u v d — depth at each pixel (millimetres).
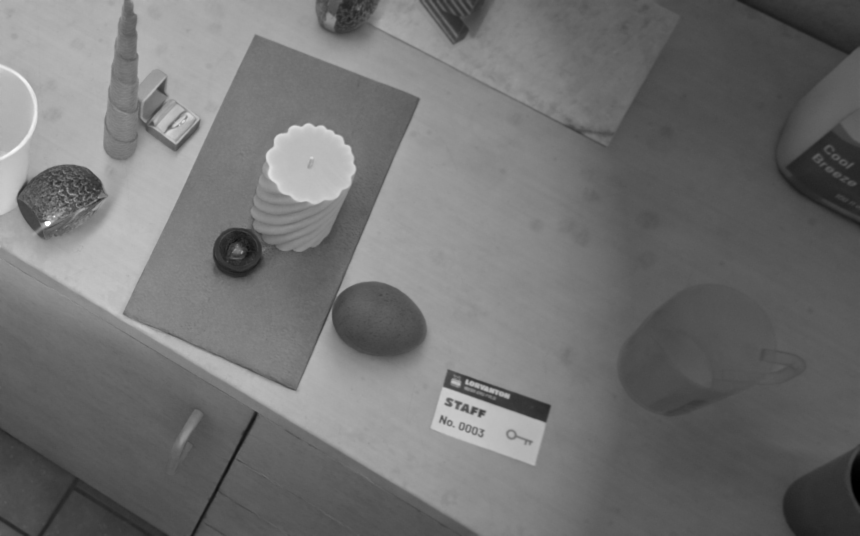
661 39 1107
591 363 1017
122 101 1003
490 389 1013
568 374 1015
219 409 1106
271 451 1122
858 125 953
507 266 1047
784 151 1044
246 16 1136
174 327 1039
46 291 1109
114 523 1891
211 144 1091
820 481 916
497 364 1020
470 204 1067
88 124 1108
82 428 1513
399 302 982
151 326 1042
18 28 1143
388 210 1068
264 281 1050
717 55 1102
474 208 1065
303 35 1127
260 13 1136
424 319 998
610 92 1093
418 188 1074
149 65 1124
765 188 1059
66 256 1068
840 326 1017
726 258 1041
